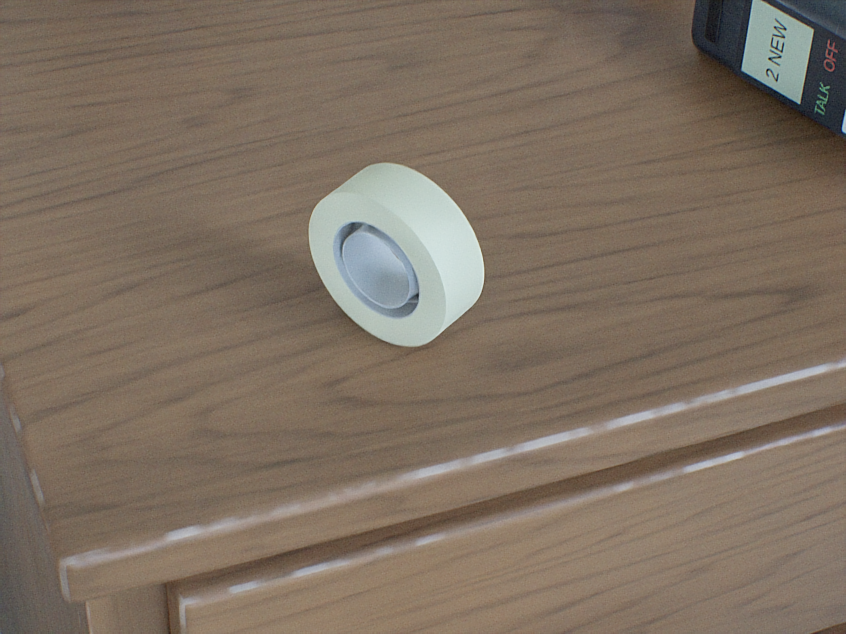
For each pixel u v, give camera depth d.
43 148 0.700
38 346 0.627
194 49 0.747
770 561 0.724
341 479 0.591
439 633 0.678
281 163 0.698
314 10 0.768
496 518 0.650
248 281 0.653
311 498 0.587
